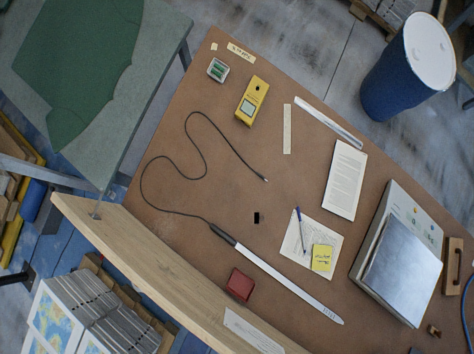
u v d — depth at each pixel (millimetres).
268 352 670
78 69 1143
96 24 1166
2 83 1151
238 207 999
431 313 948
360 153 1003
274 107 1037
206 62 1058
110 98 1126
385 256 859
